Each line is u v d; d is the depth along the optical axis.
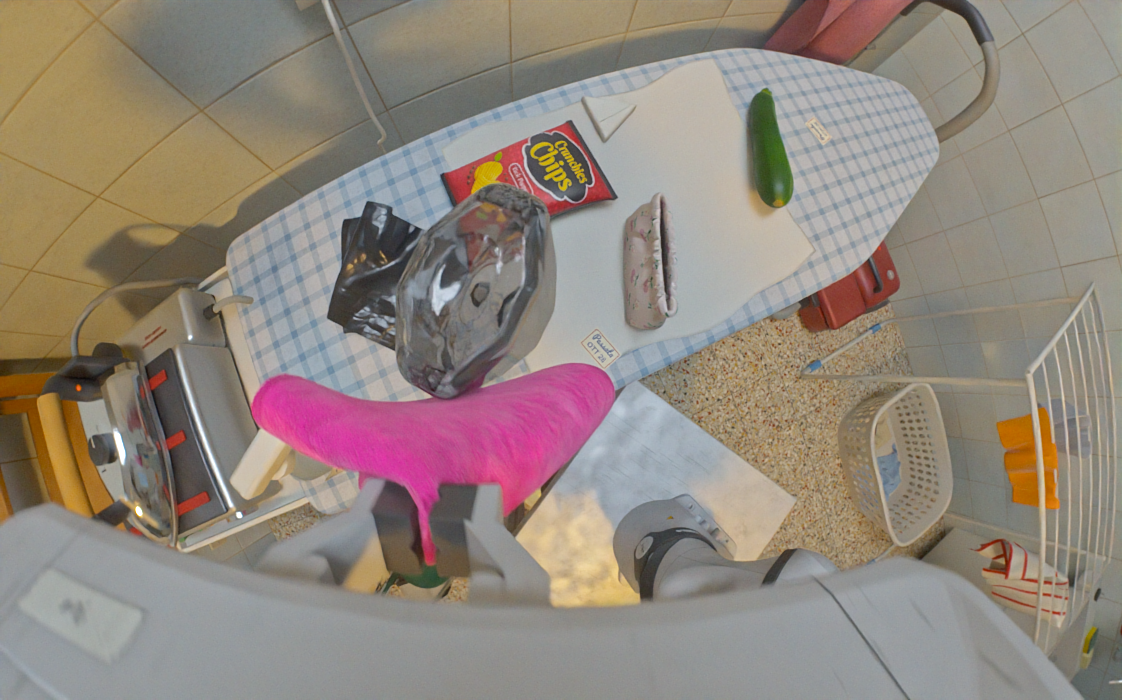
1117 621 0.556
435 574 1.180
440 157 0.504
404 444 0.105
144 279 0.559
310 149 0.562
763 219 0.542
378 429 0.109
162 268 0.573
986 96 0.535
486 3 0.446
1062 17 0.399
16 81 0.127
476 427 0.141
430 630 0.051
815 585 0.060
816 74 0.567
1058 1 0.383
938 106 0.921
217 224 0.581
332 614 0.050
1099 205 0.546
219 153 0.443
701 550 0.525
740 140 0.544
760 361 1.456
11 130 0.157
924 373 1.464
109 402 0.294
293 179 0.607
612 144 0.525
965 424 1.301
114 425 0.293
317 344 0.481
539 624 0.055
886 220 0.567
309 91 0.447
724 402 1.438
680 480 0.720
